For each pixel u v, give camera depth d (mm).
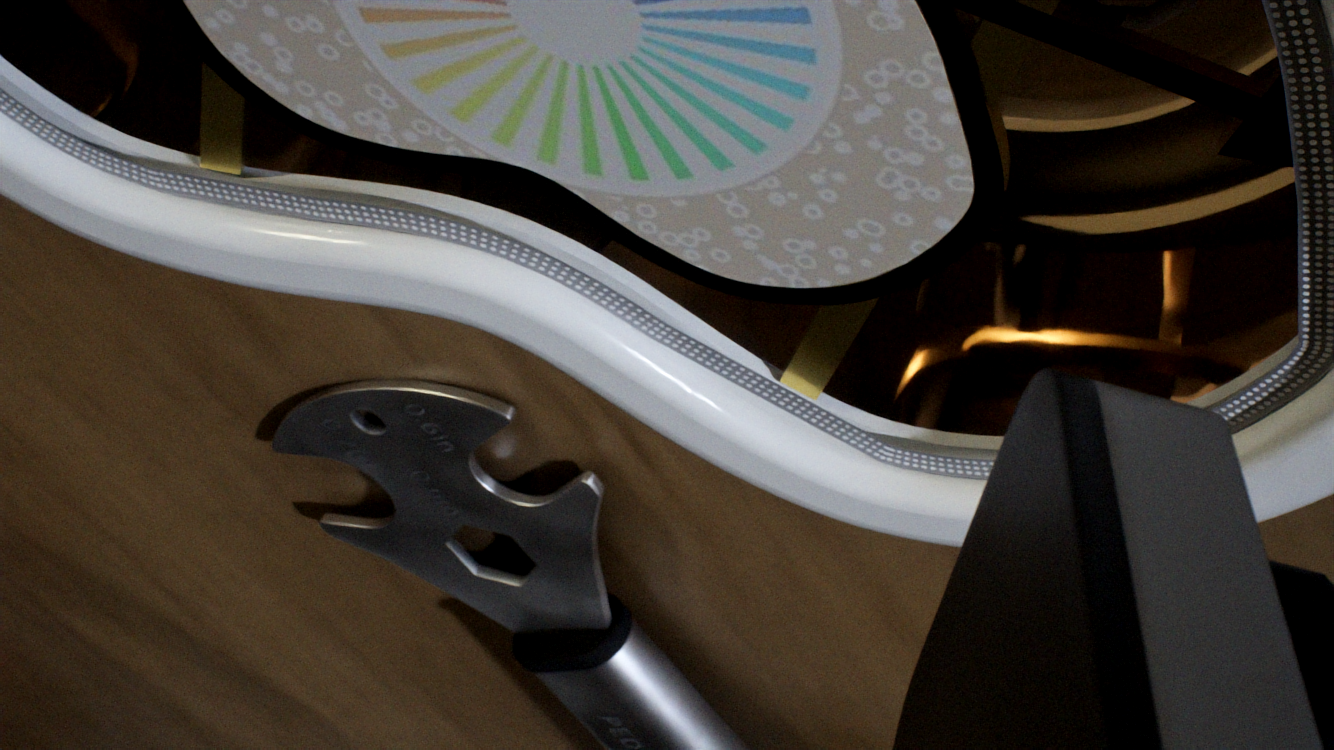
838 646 352
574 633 358
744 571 339
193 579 411
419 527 349
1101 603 58
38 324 339
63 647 467
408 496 342
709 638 364
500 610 362
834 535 320
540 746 432
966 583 76
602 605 348
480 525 341
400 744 455
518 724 425
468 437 321
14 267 325
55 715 511
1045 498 66
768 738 394
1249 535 63
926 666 80
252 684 451
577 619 355
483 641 394
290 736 472
